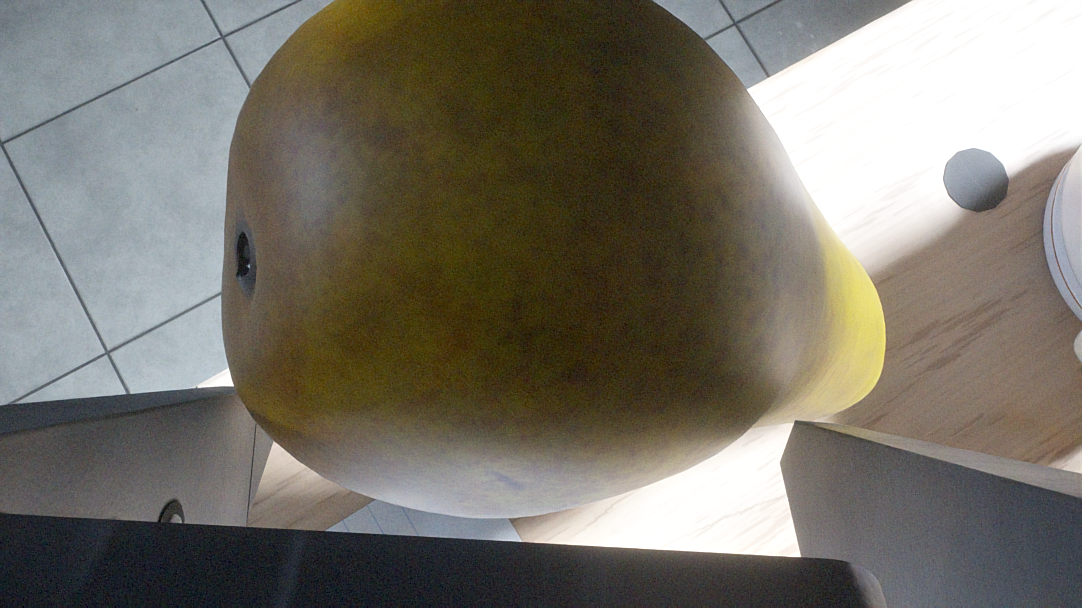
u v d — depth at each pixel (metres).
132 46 1.137
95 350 1.070
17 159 1.104
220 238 1.102
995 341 0.243
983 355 0.242
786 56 1.189
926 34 0.258
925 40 0.257
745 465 0.233
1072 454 0.239
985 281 0.246
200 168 1.116
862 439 0.109
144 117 1.122
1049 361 0.243
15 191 1.097
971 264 0.247
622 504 0.230
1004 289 0.246
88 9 1.142
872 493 0.105
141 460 0.089
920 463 0.093
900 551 0.097
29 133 1.110
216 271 1.095
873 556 0.104
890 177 0.250
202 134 1.123
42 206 1.096
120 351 1.072
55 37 1.133
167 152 1.117
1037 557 0.072
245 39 1.148
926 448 0.102
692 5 1.194
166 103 1.127
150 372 1.070
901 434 0.237
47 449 0.071
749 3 1.199
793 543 0.231
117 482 0.084
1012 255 0.248
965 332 0.243
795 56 1.190
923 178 0.250
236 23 1.151
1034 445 0.239
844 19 1.204
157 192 1.107
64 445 0.073
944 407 0.239
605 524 0.229
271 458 0.227
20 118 1.113
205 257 1.097
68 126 1.115
